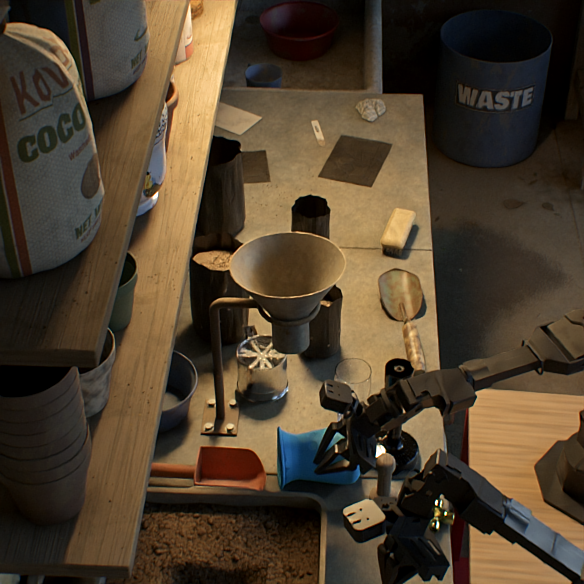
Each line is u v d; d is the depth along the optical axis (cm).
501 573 213.6
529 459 234.3
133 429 160.6
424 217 280.1
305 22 395.8
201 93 227.1
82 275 129.3
